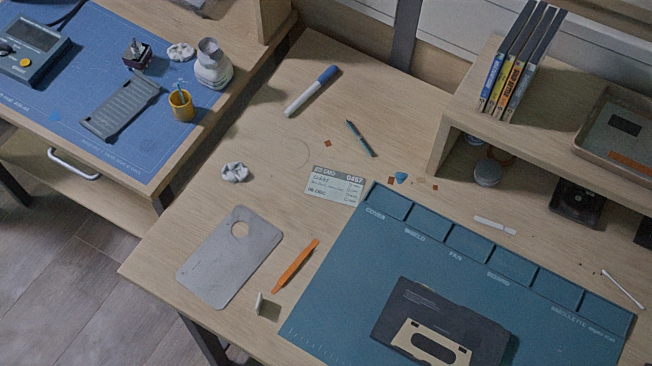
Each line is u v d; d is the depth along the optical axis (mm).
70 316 1767
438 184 1096
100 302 1783
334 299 1004
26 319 1765
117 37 1196
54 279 1813
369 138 1136
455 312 980
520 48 834
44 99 1135
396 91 1180
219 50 1107
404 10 1085
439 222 1062
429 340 963
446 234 1049
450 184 1096
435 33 1086
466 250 1040
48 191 1934
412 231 1055
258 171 1107
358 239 1049
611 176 897
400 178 1097
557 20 853
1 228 1882
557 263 1033
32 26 1174
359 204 1077
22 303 1784
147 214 1659
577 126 933
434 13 1052
